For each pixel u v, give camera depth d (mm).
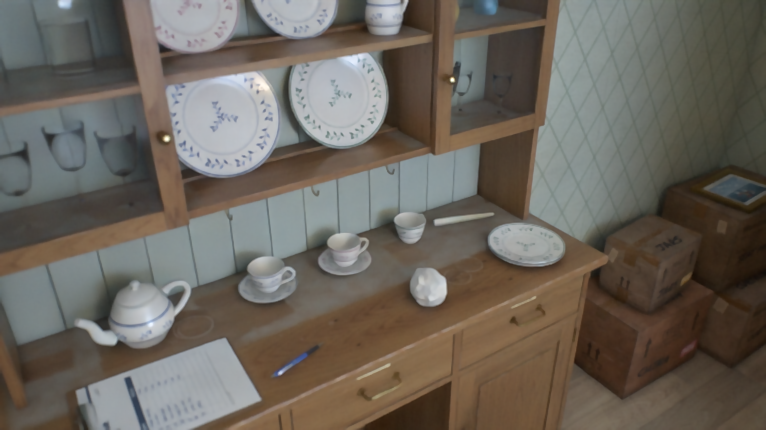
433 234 1720
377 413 1401
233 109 1338
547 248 1621
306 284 1512
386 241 1688
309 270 1565
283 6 1296
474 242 1682
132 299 1267
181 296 1470
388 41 1290
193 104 1295
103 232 1092
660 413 2295
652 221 2430
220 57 1175
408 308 1427
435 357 1439
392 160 1424
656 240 2304
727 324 2458
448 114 1432
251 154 1355
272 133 1374
